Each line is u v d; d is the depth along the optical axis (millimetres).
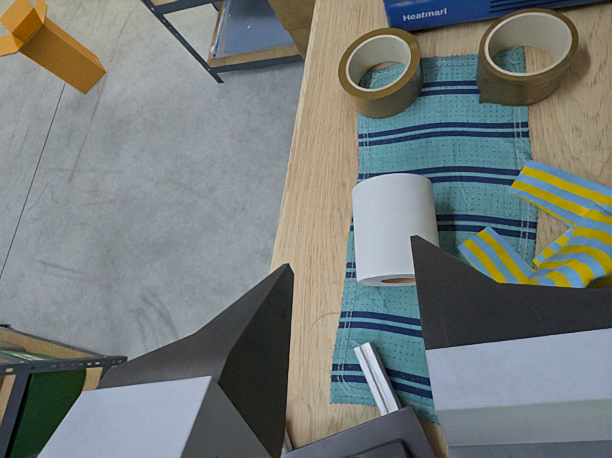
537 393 53
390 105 473
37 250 2122
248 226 1614
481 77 437
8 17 2077
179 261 1708
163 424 73
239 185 1692
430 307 78
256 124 1750
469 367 60
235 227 1639
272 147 1678
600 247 299
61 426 84
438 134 466
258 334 103
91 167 2135
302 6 1049
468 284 82
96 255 1927
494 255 395
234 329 98
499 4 448
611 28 423
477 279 83
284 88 1743
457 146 453
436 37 506
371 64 525
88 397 89
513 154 424
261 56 1690
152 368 93
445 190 444
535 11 413
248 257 1572
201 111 1914
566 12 448
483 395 55
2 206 2374
